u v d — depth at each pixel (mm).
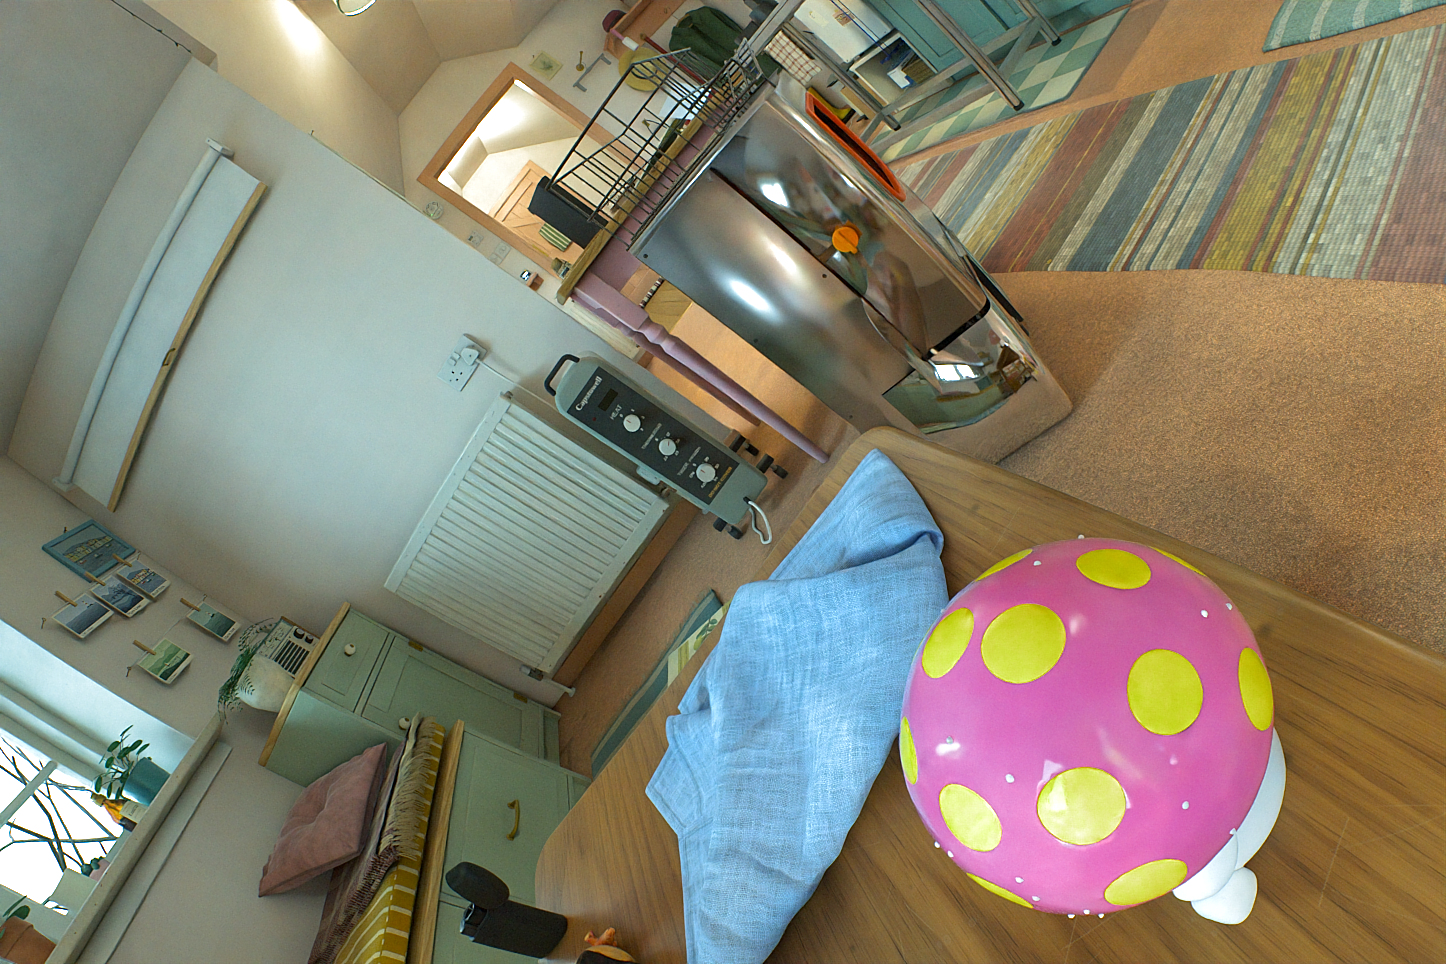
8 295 997
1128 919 127
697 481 1450
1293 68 790
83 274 1217
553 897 369
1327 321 589
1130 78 1270
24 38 665
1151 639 82
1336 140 659
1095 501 795
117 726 1073
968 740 89
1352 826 96
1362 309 548
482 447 1656
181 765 992
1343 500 490
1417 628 371
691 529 1954
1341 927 85
